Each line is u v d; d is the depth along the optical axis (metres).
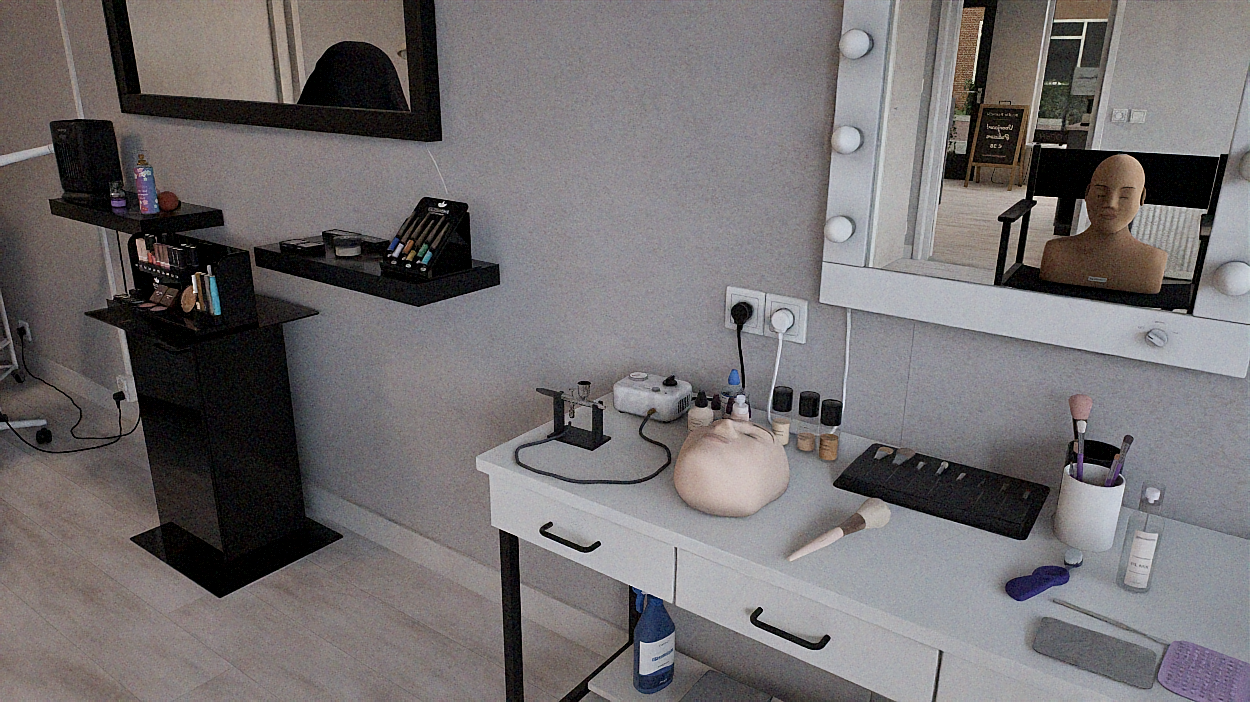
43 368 3.936
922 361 1.486
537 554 2.224
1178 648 1.012
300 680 2.064
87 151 2.780
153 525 2.735
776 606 1.192
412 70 1.995
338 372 2.558
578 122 1.799
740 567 1.195
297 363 2.679
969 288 1.370
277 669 2.100
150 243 2.429
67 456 3.196
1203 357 1.205
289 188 2.472
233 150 2.594
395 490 2.534
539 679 2.072
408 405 2.393
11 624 2.261
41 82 3.243
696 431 1.328
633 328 1.848
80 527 2.721
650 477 1.405
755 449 1.277
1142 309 1.235
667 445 1.531
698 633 1.957
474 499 2.323
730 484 1.247
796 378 1.642
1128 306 1.247
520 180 1.936
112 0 2.713
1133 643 1.024
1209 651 1.008
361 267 1.995
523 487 1.426
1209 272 1.176
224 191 2.681
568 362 1.988
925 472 1.434
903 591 1.118
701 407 1.499
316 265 2.053
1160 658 0.999
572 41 1.756
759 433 1.325
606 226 1.823
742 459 1.262
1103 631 1.045
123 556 2.566
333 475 2.717
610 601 2.104
